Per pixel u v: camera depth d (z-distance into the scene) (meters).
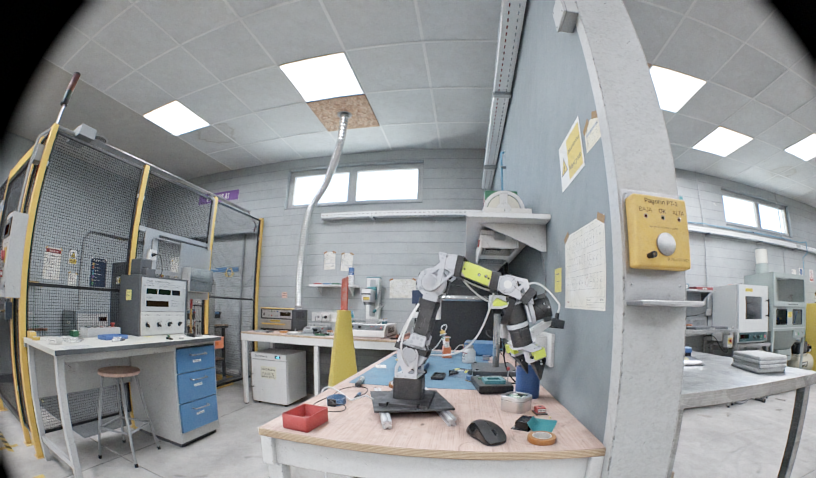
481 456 0.603
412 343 0.867
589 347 0.735
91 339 1.389
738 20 0.977
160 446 1.777
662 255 0.518
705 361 0.958
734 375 0.679
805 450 1.235
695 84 1.828
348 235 3.850
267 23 1.625
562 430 0.702
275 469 0.658
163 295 2.080
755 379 0.596
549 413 0.840
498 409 0.895
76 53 1.074
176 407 1.842
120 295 1.850
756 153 2.451
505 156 2.293
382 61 2.203
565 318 0.940
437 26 1.811
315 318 3.722
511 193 1.365
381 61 2.202
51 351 0.912
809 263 3.061
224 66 1.982
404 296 3.751
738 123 2.093
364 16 1.696
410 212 3.696
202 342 2.162
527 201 1.530
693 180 3.397
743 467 1.414
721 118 2.138
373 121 3.122
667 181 0.556
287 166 3.982
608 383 0.612
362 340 3.019
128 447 1.605
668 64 1.733
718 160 2.921
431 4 1.600
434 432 0.713
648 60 1.772
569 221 0.897
